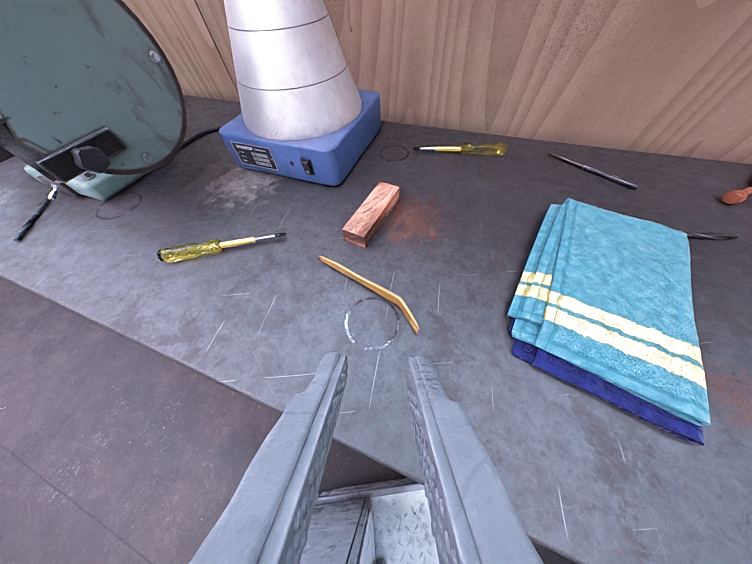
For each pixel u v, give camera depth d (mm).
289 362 266
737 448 207
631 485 197
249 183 462
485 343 267
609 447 211
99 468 945
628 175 418
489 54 438
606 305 252
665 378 211
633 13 351
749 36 334
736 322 267
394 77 519
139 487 906
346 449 937
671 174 413
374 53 498
